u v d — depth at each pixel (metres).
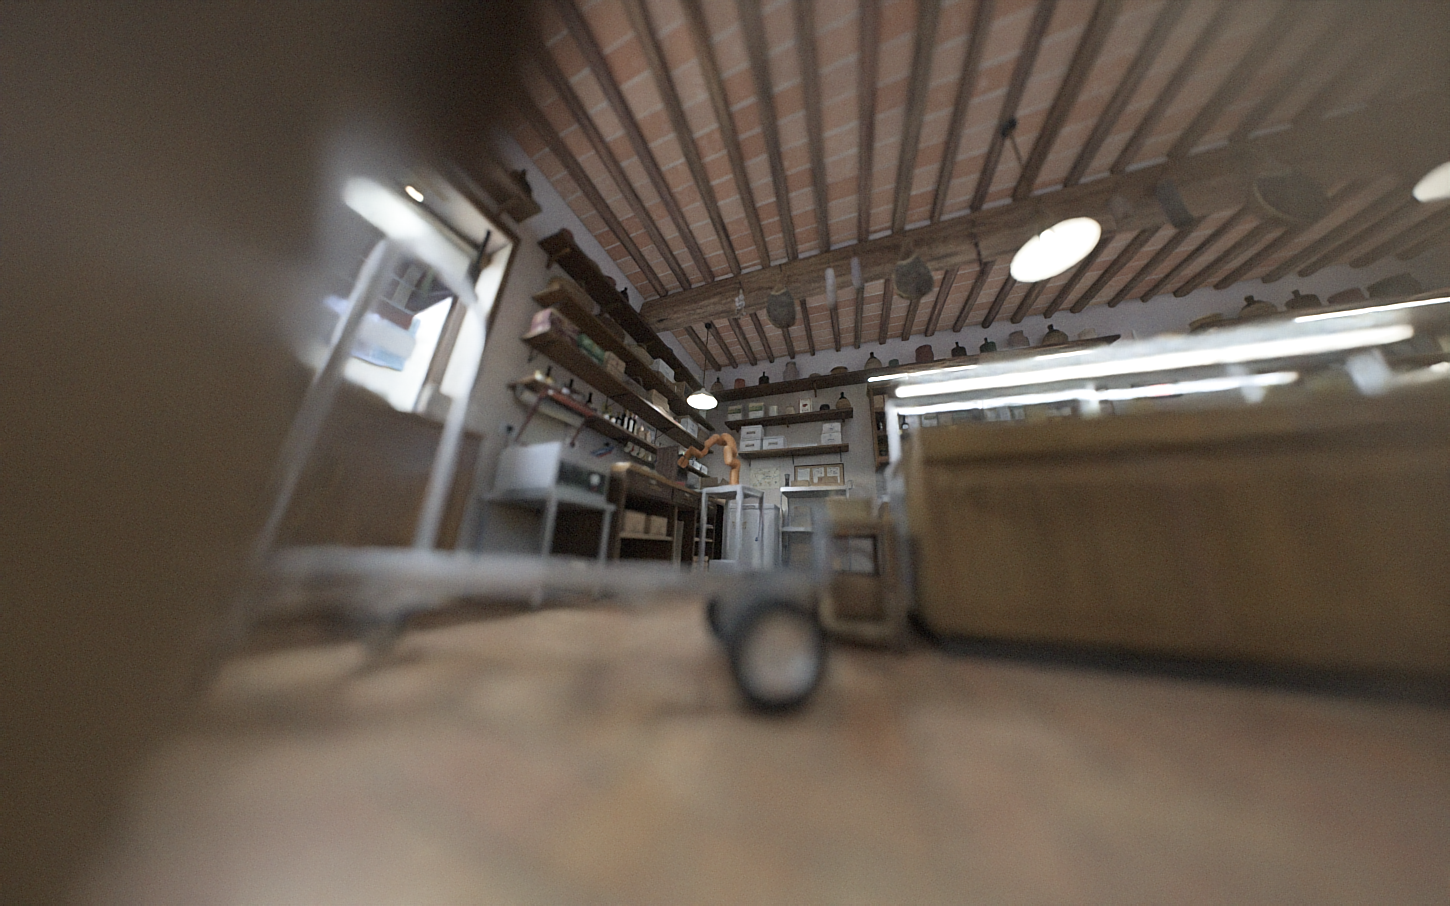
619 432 2.713
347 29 0.070
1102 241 2.518
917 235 2.476
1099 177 2.080
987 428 1.059
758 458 4.169
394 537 1.173
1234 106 1.716
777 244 2.778
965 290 3.143
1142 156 1.976
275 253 0.064
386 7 0.091
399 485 1.196
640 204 2.440
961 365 3.433
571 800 0.385
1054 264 1.661
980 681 0.814
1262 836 0.347
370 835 0.318
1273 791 0.418
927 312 3.473
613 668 0.829
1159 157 1.973
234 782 0.369
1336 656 0.689
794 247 2.738
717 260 2.967
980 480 0.979
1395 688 0.672
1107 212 2.022
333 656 0.777
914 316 3.457
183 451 0.052
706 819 0.368
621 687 0.718
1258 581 0.763
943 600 1.006
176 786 0.060
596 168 2.230
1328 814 0.378
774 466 4.060
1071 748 0.521
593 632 1.160
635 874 0.299
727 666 0.611
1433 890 0.285
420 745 0.467
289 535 0.080
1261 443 0.828
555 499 1.588
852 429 3.821
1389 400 0.734
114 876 0.051
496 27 0.157
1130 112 1.778
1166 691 0.754
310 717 0.514
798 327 3.839
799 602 0.672
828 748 0.521
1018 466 1.026
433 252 0.843
